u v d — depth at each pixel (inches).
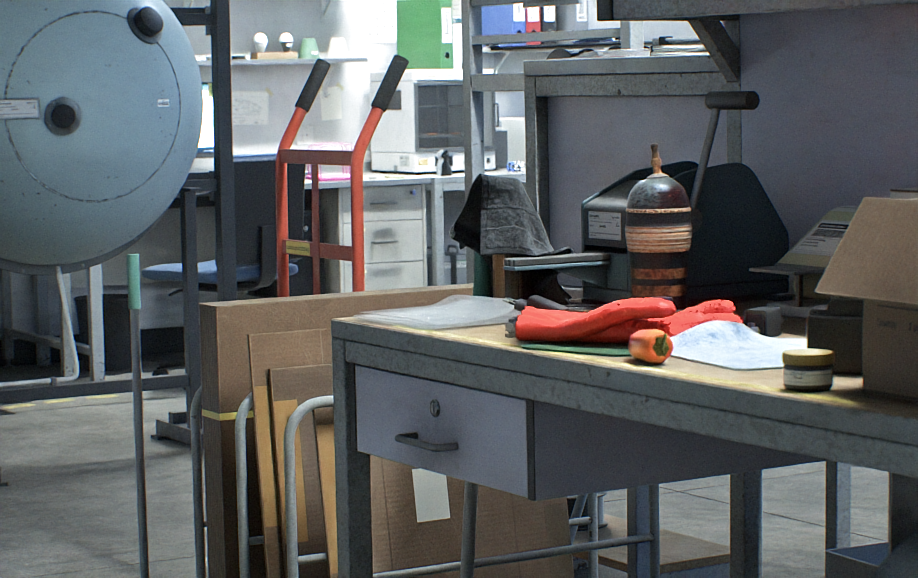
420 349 118.90
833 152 132.53
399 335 120.81
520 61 415.84
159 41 265.32
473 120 196.21
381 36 400.17
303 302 155.36
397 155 389.11
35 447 282.20
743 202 131.91
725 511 231.62
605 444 112.37
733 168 131.37
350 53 397.36
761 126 138.35
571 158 165.13
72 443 285.09
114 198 263.33
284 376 150.21
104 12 261.06
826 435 90.29
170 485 253.45
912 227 88.32
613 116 160.07
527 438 110.60
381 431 123.86
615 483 112.85
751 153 139.40
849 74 130.78
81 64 257.24
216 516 154.21
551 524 153.65
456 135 392.83
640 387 101.48
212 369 153.16
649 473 113.91
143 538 178.18
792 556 208.59
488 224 128.43
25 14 257.95
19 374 357.00
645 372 101.21
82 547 219.01
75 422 303.46
